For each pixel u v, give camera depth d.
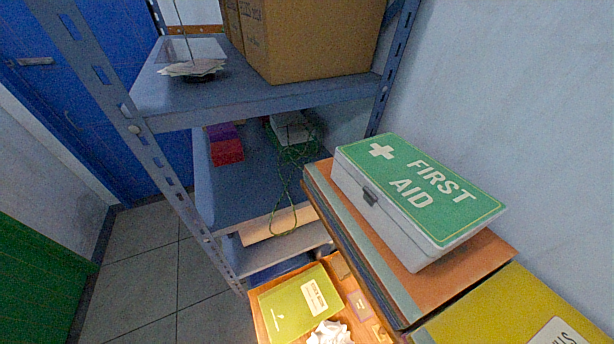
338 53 0.427
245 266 0.827
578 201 0.265
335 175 0.419
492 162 0.342
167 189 0.398
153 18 0.788
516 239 0.339
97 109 1.508
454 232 0.254
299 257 1.317
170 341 1.287
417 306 0.264
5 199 1.106
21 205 1.177
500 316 0.273
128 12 1.256
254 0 0.351
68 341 1.276
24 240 1.181
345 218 0.366
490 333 0.259
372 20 0.413
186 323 1.358
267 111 0.380
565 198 0.275
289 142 0.762
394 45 0.396
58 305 1.287
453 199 0.295
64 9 0.207
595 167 0.246
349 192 0.387
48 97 1.358
